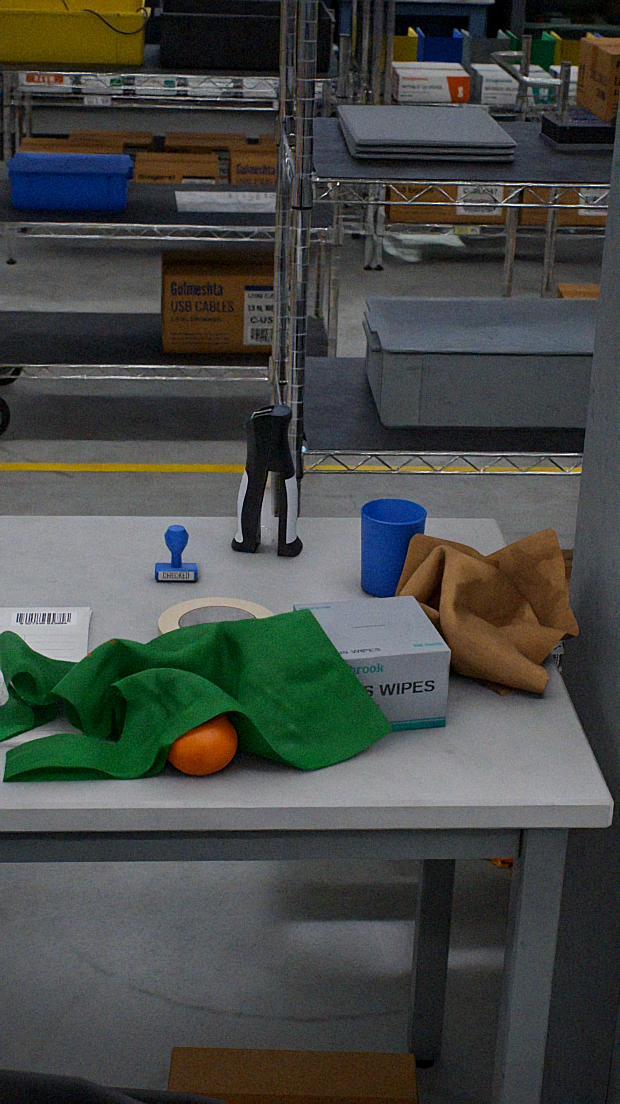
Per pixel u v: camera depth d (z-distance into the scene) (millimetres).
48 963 2578
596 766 1632
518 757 1641
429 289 5949
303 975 2574
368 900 2749
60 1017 2470
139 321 4795
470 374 2724
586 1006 1900
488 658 1736
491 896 2770
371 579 1939
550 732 1686
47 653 1787
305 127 2471
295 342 2592
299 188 2500
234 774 1596
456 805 1569
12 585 1939
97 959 2591
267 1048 2426
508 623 1826
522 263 6304
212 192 4647
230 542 2066
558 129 2739
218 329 4537
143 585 1951
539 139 2813
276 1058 2225
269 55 4257
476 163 2627
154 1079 2361
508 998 1695
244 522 2025
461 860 2858
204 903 2727
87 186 4394
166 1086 2350
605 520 1827
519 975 1682
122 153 5974
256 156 6042
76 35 4208
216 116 8655
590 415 1899
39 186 4386
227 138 6721
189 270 4519
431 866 2271
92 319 4797
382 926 2689
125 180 4402
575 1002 1952
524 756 1643
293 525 2026
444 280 6060
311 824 1566
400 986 2559
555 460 4523
